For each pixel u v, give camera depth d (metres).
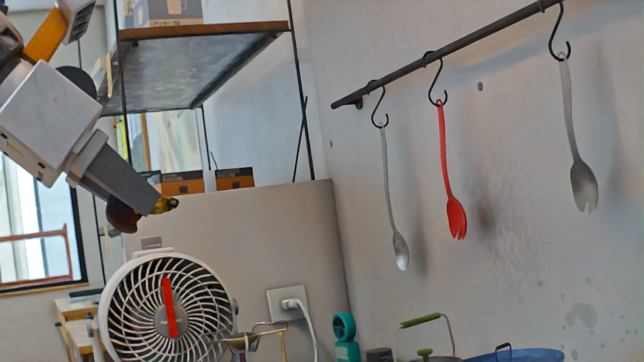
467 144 0.994
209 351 1.192
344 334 1.246
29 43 0.578
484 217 0.976
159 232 1.284
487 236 0.974
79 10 0.567
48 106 0.535
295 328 1.358
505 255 0.941
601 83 0.751
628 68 0.712
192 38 1.414
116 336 1.171
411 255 1.167
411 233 1.160
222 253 1.322
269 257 1.354
